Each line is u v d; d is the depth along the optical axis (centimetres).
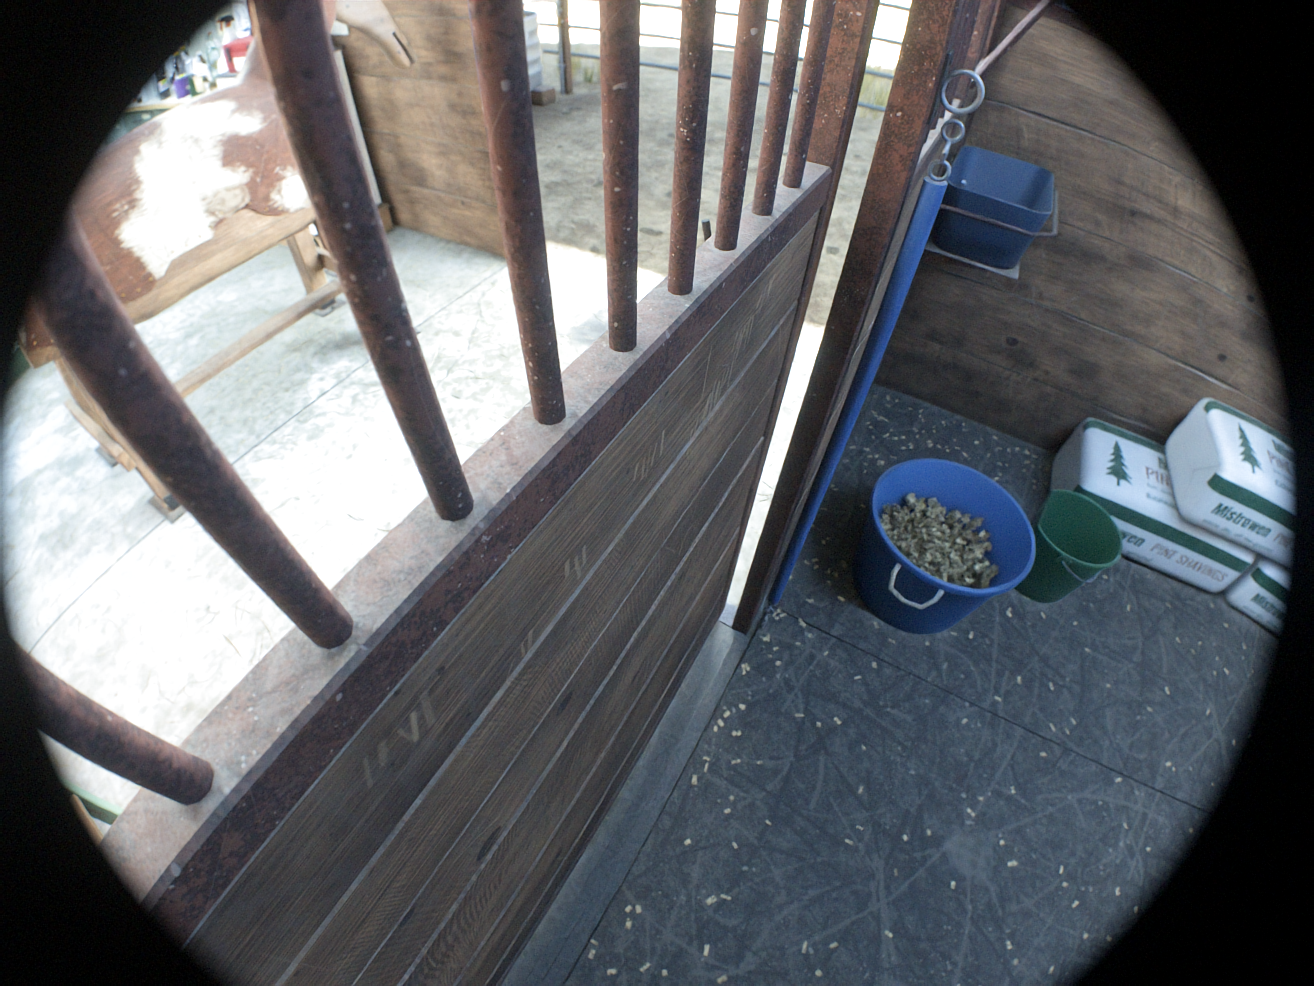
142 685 147.4
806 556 180.5
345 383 232.2
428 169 281.3
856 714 148.7
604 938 115.7
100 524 183.2
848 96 60.6
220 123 160.9
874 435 216.3
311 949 33.3
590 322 261.8
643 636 83.2
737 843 128.7
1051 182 132.0
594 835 130.4
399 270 291.0
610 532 51.9
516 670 46.3
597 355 41.5
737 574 177.2
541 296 29.7
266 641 158.7
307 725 24.8
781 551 154.4
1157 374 172.3
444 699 36.8
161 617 161.6
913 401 229.6
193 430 16.5
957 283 191.3
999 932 114.3
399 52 212.0
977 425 221.6
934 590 141.3
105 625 158.4
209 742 23.4
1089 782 135.3
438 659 34.0
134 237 149.5
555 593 46.3
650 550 67.1
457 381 233.6
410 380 24.0
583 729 74.3
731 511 106.6
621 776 126.4
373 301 20.8
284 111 15.3
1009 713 148.2
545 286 29.5
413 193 299.2
